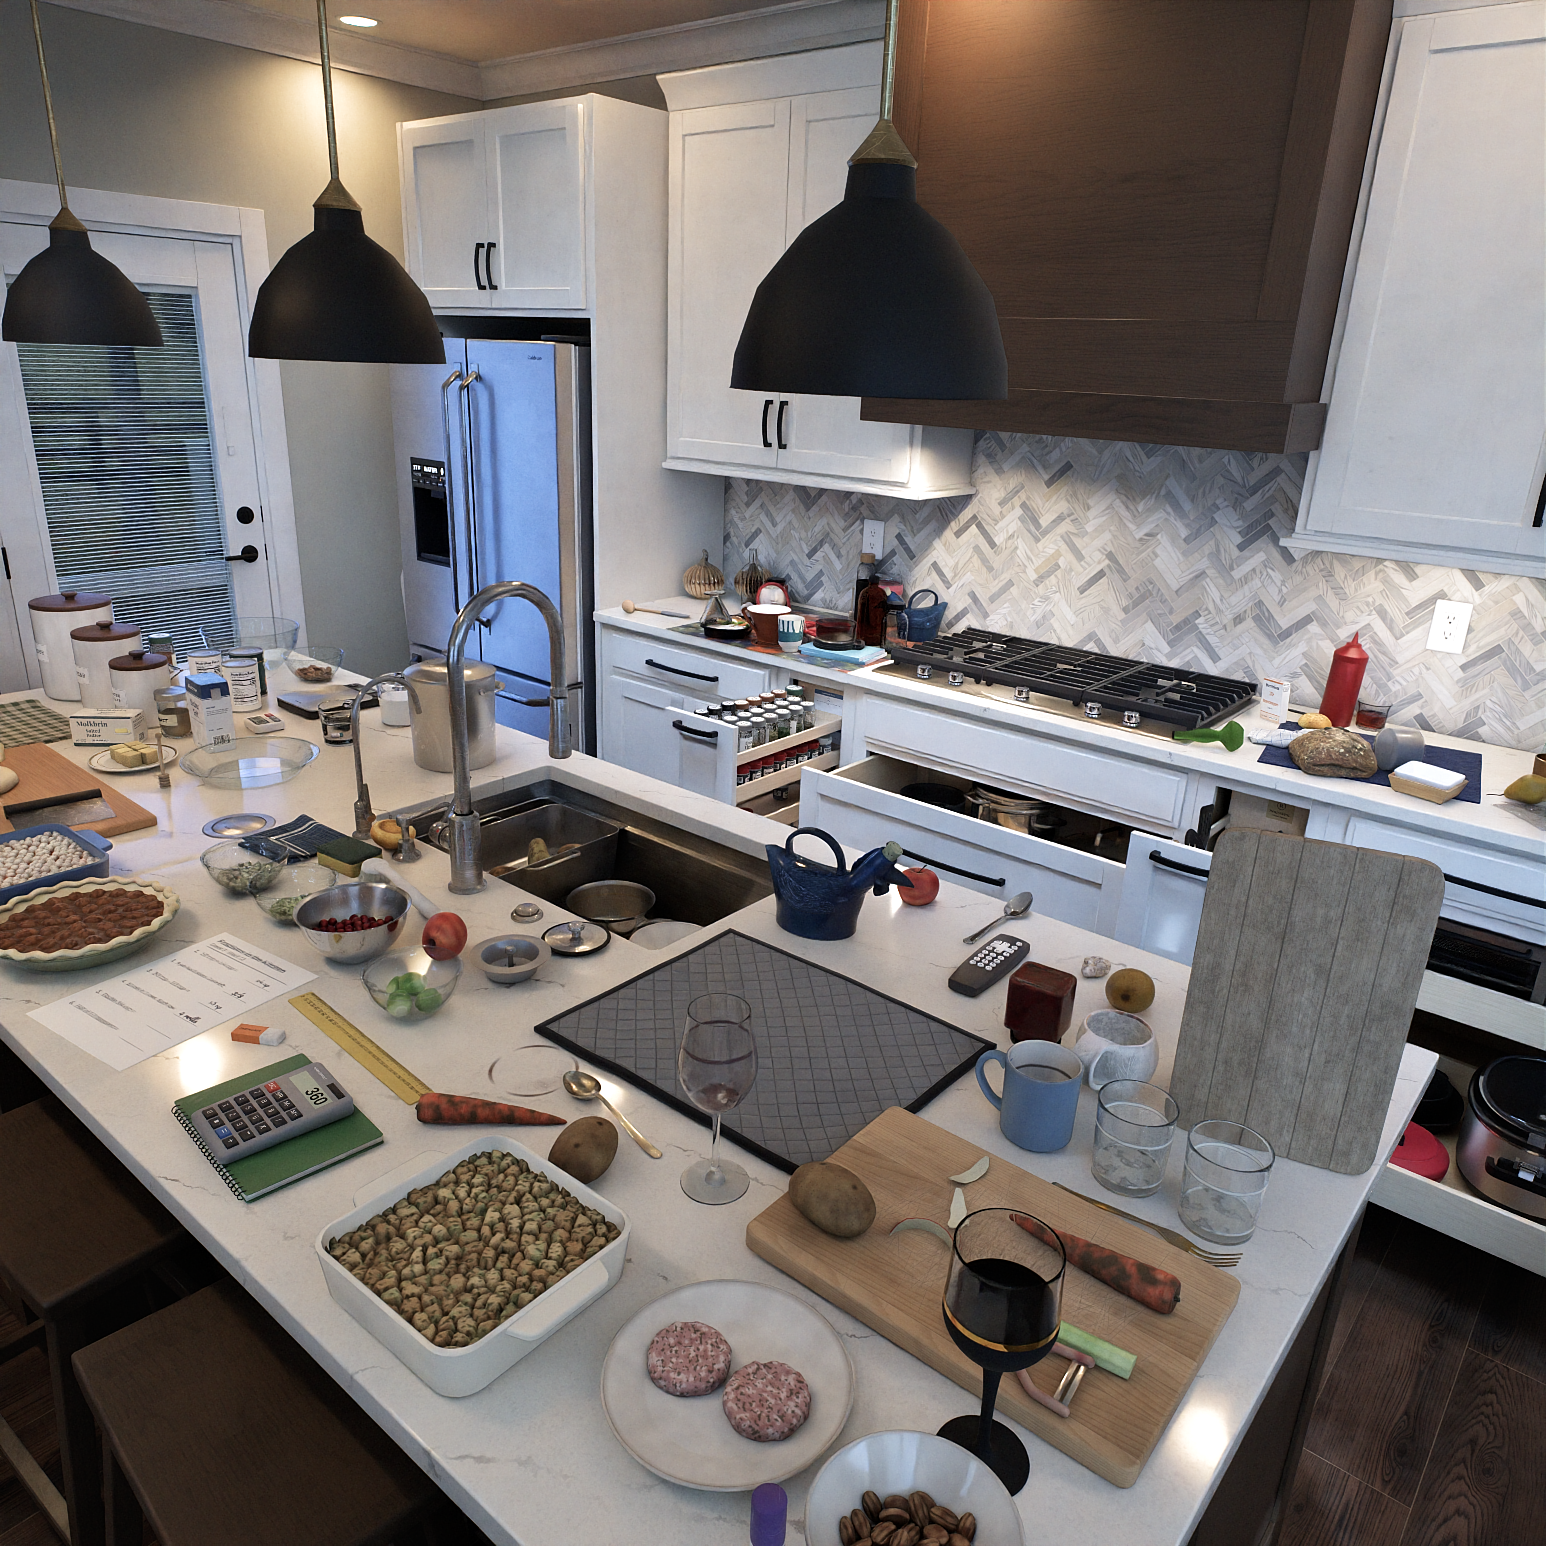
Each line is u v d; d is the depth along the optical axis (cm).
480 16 377.3
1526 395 237.6
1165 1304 104.4
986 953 169.0
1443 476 250.4
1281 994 125.5
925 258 101.8
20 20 337.0
